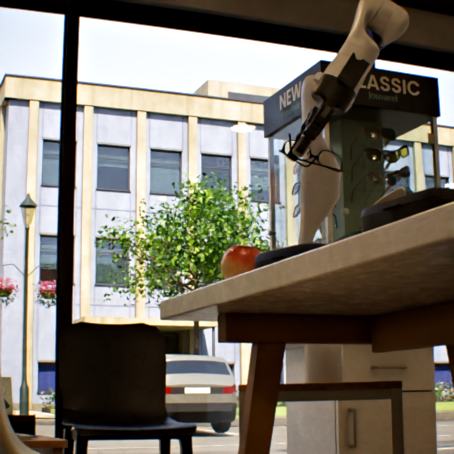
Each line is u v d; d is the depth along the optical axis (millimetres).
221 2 4208
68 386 3466
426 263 1150
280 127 3660
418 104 3493
